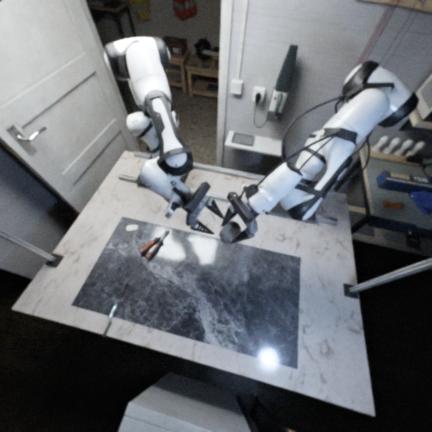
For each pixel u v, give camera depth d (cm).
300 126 142.6
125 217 116.2
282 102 122.3
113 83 155.7
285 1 95.8
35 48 101.2
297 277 101.3
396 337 152.2
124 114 176.1
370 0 88.6
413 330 155.1
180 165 59.4
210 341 85.9
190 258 104.8
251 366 82.0
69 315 89.6
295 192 68.4
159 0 263.9
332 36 101.6
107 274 99.1
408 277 176.2
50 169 121.6
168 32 288.8
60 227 168.0
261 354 84.1
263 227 115.8
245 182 132.9
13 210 131.0
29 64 100.5
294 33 103.9
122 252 105.3
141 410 67.7
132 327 87.9
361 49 103.0
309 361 83.5
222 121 152.8
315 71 114.6
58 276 98.2
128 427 65.6
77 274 98.9
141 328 87.8
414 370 142.3
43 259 159.6
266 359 83.2
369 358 144.8
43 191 147.1
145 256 101.4
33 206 142.6
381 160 134.8
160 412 68.3
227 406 97.2
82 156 141.1
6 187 124.5
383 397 134.1
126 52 63.4
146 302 93.1
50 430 121.6
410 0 85.2
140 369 137.3
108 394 130.4
